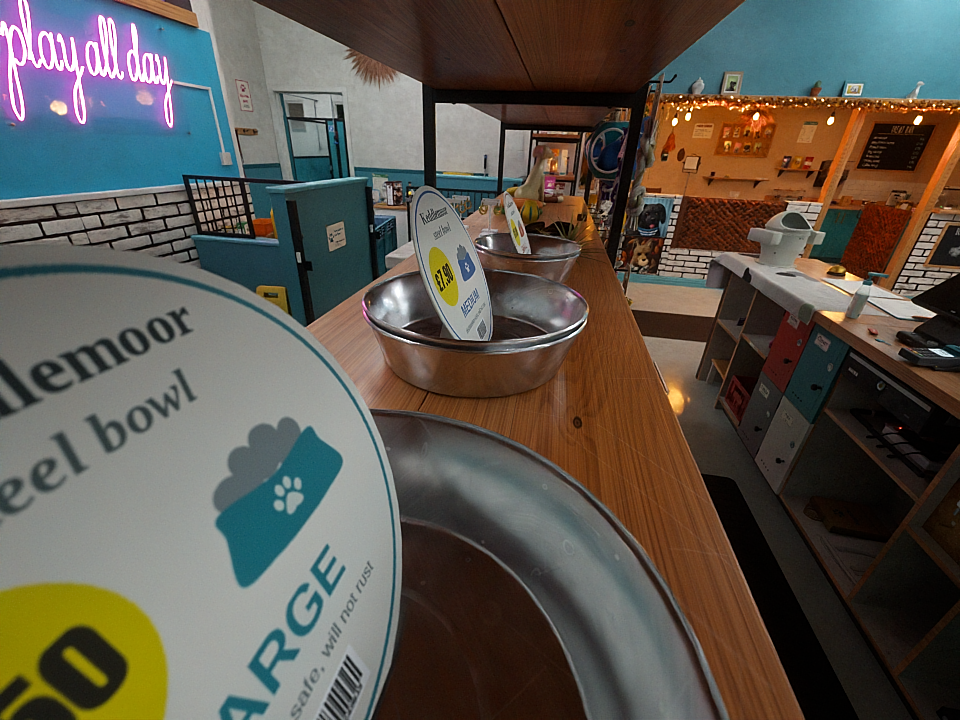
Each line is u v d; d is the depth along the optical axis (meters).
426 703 0.172
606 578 0.176
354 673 0.161
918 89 4.081
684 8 0.362
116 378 0.112
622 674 0.158
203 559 0.121
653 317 4.312
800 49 4.173
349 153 5.399
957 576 1.146
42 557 0.091
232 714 0.118
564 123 1.903
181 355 0.130
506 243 0.854
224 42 4.521
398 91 4.987
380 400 0.392
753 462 2.311
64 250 0.108
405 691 0.175
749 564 1.717
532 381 0.405
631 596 0.162
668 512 0.282
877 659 1.409
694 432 2.543
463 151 5.157
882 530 1.741
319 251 2.711
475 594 0.214
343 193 2.928
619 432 0.361
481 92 0.921
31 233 2.061
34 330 0.099
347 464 0.186
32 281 0.101
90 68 2.230
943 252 4.721
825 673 1.361
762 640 0.209
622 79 0.719
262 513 0.142
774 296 2.099
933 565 1.357
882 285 5.051
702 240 5.128
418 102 5.002
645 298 4.882
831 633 1.488
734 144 6.870
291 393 0.166
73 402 0.102
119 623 0.100
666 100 4.421
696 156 6.657
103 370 0.110
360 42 0.533
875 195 6.843
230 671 0.120
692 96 4.382
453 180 4.243
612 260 1.032
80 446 0.101
